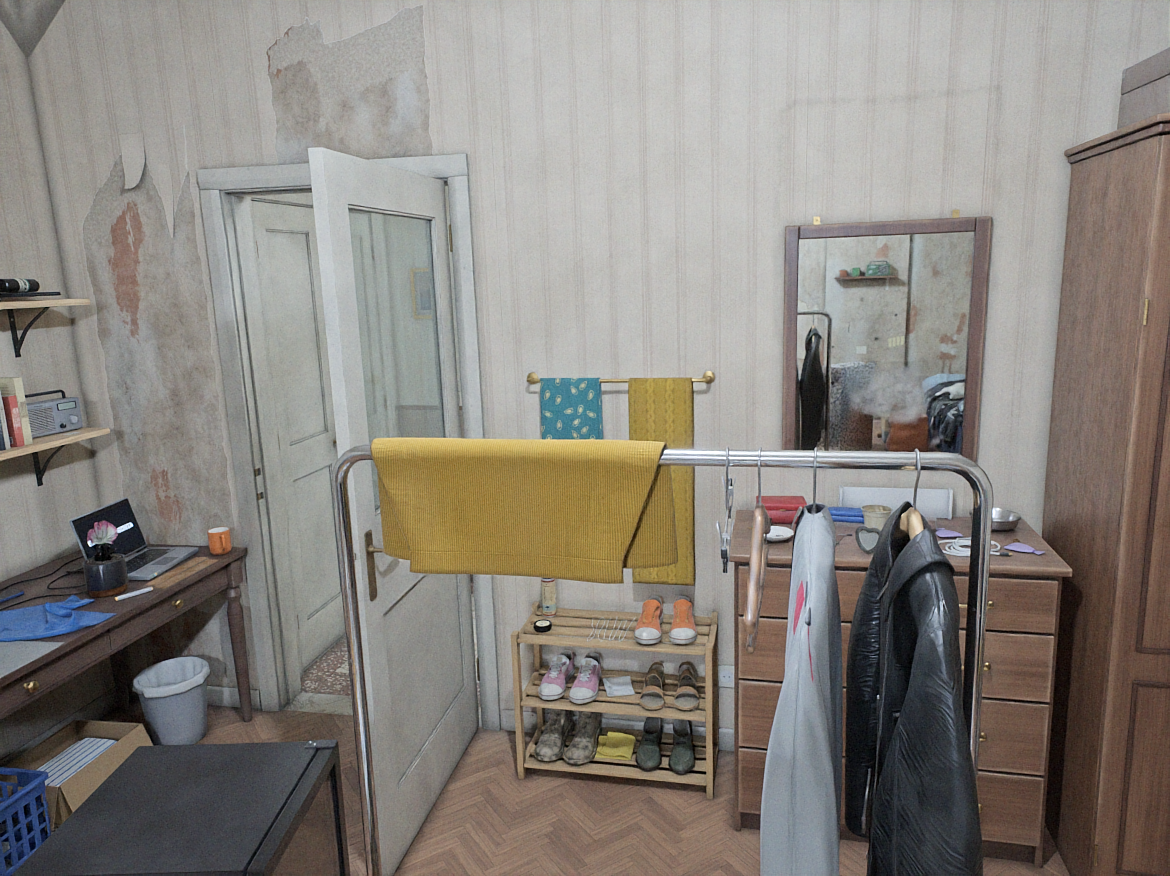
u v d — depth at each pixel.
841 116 2.682
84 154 3.284
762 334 2.869
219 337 3.299
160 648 3.689
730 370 2.917
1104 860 2.333
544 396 2.991
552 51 2.832
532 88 2.870
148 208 3.273
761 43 2.690
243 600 3.546
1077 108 2.542
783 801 0.997
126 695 3.652
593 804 2.906
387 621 2.558
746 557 2.524
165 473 3.502
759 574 1.081
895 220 2.709
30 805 2.716
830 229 2.729
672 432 2.905
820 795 0.986
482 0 2.848
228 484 3.448
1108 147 2.246
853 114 2.673
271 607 3.528
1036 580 2.368
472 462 1.250
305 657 3.980
